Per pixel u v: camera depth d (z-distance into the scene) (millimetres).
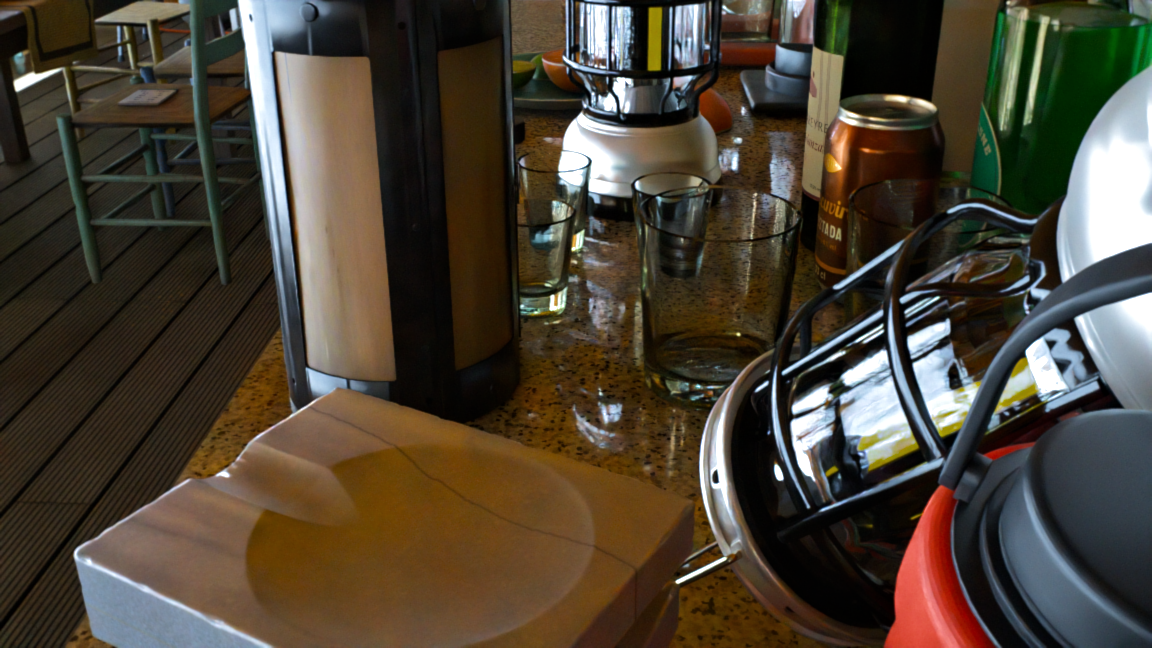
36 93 4914
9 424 2387
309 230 513
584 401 576
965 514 220
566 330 649
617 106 795
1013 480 226
